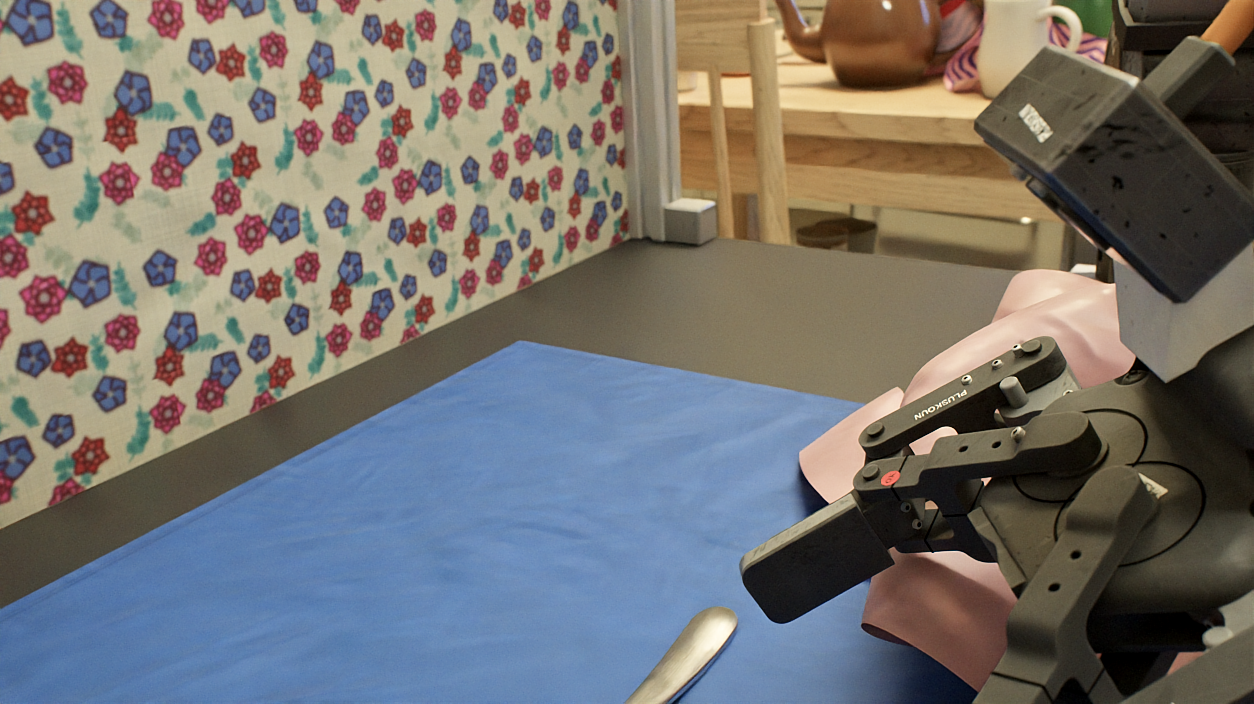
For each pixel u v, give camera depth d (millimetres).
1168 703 210
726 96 1362
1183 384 255
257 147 577
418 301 692
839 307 705
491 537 466
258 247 587
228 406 587
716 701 364
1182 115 234
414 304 689
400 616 417
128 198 523
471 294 731
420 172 676
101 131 507
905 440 327
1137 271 226
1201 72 230
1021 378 318
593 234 834
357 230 642
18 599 443
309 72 597
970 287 727
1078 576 239
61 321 505
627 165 854
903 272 763
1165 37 560
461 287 722
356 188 636
